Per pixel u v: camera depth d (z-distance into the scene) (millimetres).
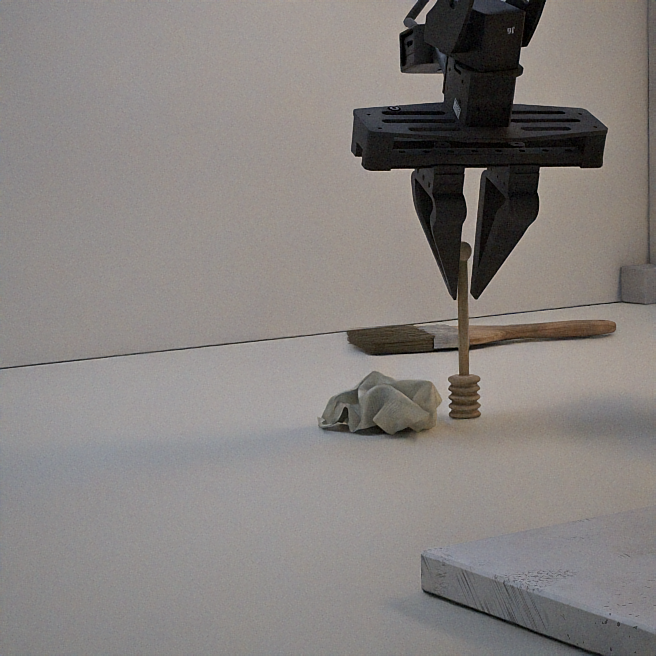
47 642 626
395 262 1542
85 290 1379
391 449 972
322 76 1483
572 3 1627
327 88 1487
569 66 1632
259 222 1461
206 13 1416
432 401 1021
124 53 1379
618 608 589
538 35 1608
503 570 642
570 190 1646
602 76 1656
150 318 1413
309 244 1491
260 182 1458
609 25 1655
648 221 1705
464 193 1577
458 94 1013
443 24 987
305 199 1484
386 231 1534
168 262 1417
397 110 1020
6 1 1321
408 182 1542
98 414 1119
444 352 1366
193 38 1412
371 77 1510
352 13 1494
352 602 666
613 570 638
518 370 1259
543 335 1416
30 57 1336
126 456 974
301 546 756
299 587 690
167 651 611
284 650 608
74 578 713
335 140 1496
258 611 658
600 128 1020
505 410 1090
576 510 810
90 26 1361
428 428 1029
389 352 1376
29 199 1346
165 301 1419
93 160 1373
